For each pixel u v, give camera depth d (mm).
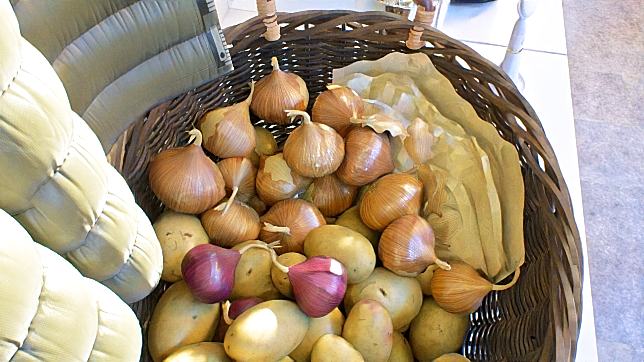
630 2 1741
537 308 458
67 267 229
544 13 947
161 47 419
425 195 548
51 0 328
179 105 576
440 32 579
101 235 285
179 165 517
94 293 257
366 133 544
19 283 184
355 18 591
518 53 758
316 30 605
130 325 272
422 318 538
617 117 1440
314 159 525
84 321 227
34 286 195
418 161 566
